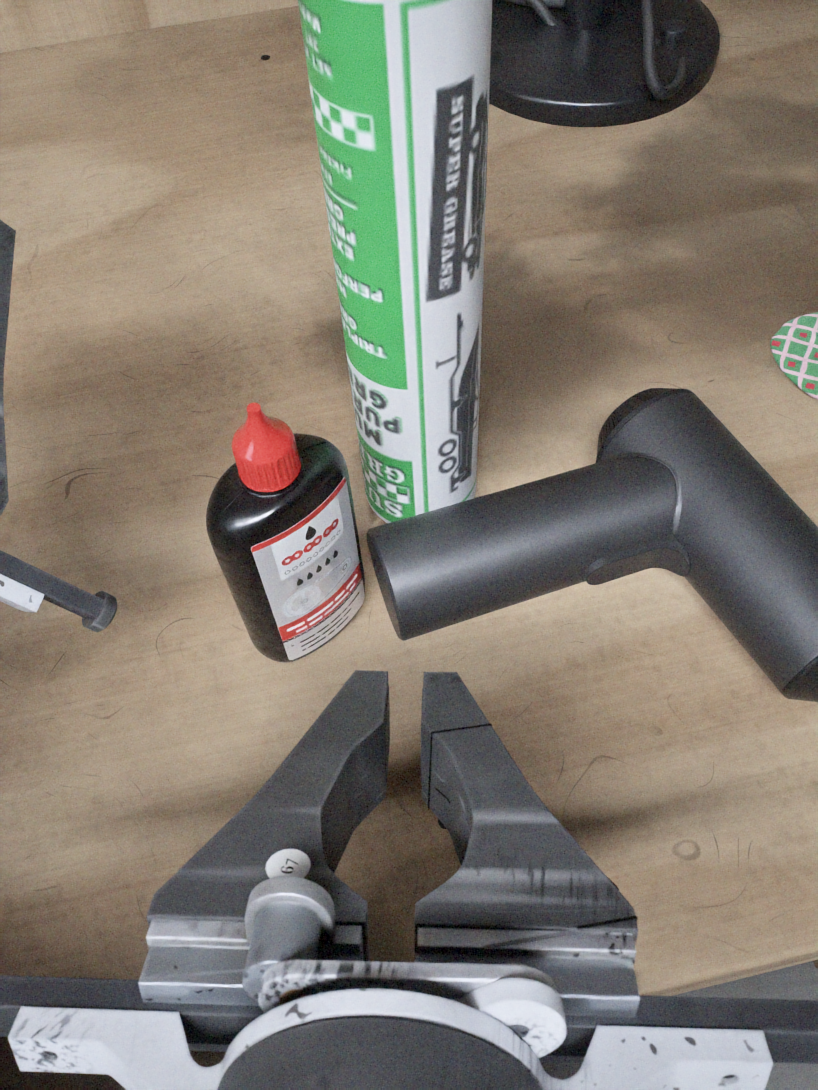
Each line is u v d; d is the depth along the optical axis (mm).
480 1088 135
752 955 305
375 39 212
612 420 380
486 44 228
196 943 171
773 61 586
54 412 451
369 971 151
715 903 315
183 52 623
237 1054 147
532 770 343
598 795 337
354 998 143
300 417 442
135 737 357
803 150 534
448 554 342
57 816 342
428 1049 136
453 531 346
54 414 450
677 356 452
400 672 367
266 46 623
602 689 359
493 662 368
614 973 166
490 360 455
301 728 356
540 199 522
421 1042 137
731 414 431
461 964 152
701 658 364
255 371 460
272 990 152
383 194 247
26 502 422
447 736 218
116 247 516
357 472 422
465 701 229
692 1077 159
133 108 590
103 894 326
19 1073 296
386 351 298
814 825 327
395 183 244
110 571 399
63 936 319
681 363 450
